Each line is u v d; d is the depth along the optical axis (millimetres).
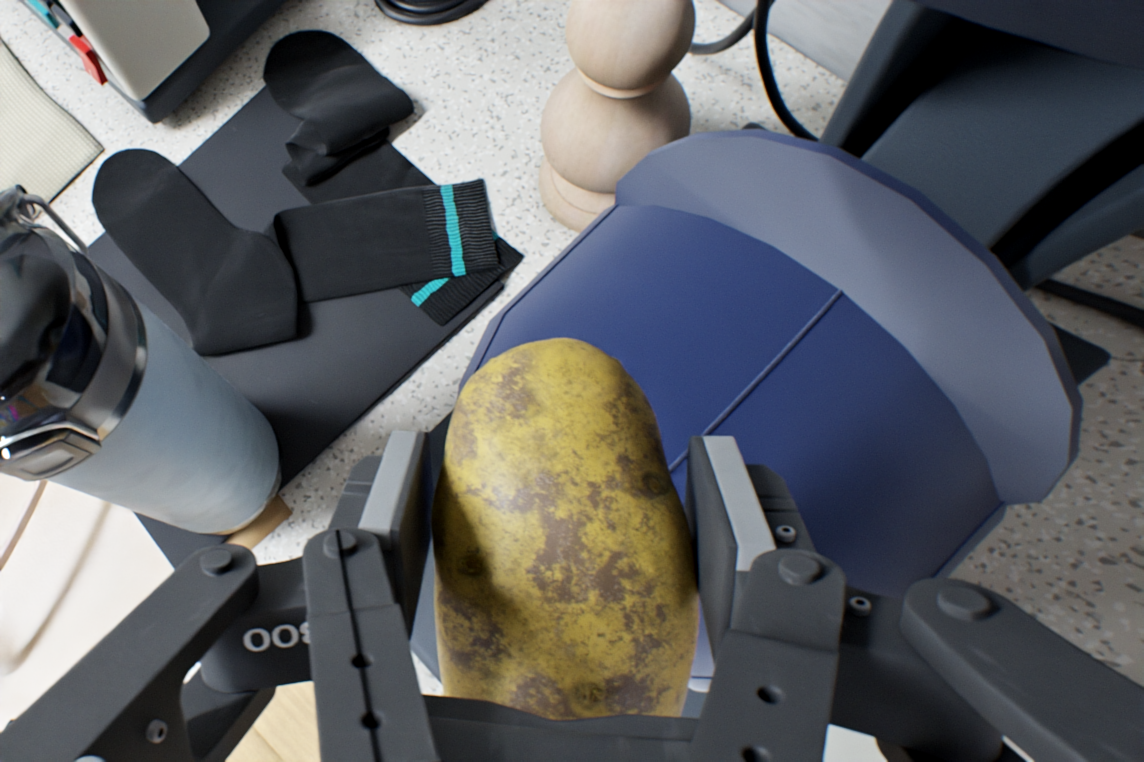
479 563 145
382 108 526
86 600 495
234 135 568
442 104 538
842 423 225
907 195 171
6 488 533
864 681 103
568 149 426
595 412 143
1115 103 262
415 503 148
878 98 287
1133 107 260
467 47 547
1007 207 259
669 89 407
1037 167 261
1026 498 236
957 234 168
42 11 548
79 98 620
